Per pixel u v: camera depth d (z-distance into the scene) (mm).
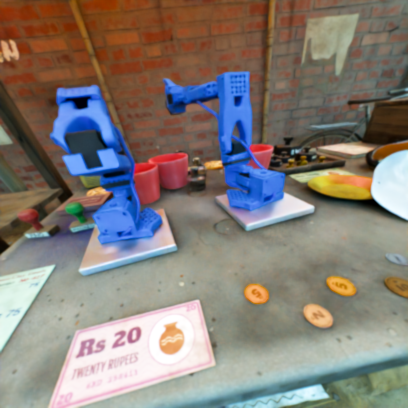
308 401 607
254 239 283
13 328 196
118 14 1176
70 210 336
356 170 487
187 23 1244
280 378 139
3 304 225
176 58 1338
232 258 253
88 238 341
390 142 648
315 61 1467
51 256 305
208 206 400
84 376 151
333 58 1475
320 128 1592
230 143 337
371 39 1436
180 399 135
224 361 150
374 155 466
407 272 203
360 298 183
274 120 1682
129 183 318
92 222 362
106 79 1348
